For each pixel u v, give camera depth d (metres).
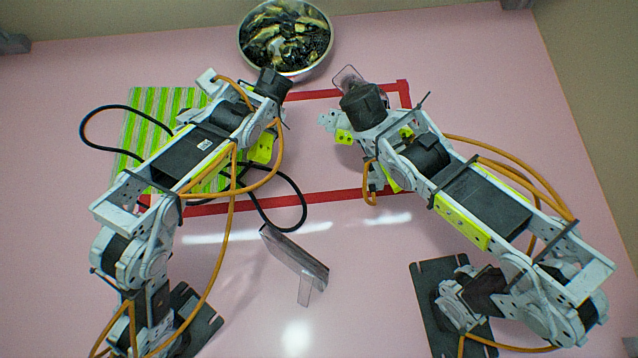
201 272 0.882
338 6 1.116
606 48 0.891
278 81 0.699
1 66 1.090
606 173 0.927
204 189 0.950
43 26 1.073
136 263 0.512
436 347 0.813
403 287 0.867
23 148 0.998
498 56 1.091
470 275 0.699
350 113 0.598
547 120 1.017
